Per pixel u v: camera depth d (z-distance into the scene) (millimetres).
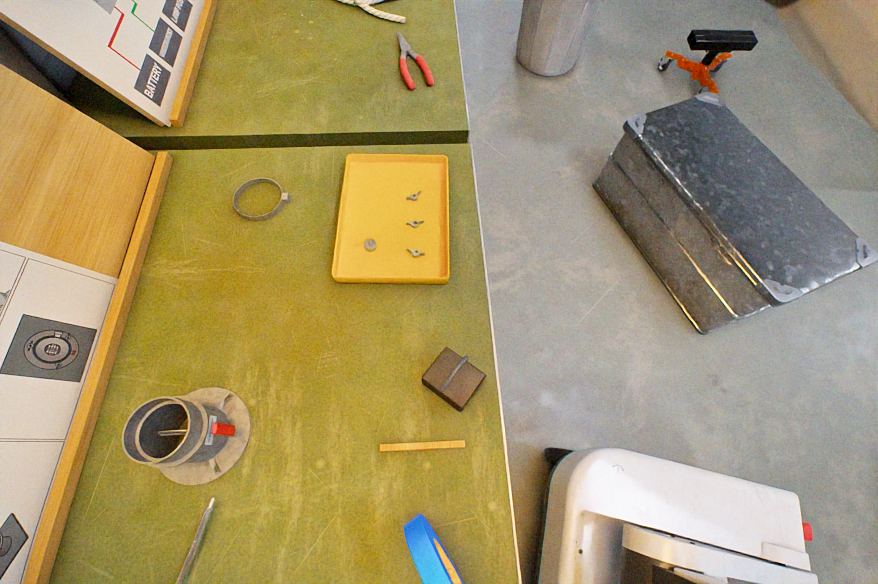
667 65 1962
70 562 394
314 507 418
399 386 474
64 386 443
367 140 657
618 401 1318
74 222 487
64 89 660
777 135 1844
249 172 601
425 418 459
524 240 1570
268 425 451
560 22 1711
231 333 495
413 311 514
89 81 672
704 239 1263
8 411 400
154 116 614
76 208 493
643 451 1255
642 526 978
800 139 1836
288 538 406
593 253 1554
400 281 521
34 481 405
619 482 872
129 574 391
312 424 453
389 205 578
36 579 374
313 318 507
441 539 409
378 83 689
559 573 812
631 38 2115
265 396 465
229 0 774
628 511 849
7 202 436
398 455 442
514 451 1246
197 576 391
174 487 423
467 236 563
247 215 569
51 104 495
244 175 598
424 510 420
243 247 547
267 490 424
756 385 1352
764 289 1121
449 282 532
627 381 1347
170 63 662
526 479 1214
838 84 104
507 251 1548
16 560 381
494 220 1606
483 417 461
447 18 769
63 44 522
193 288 519
